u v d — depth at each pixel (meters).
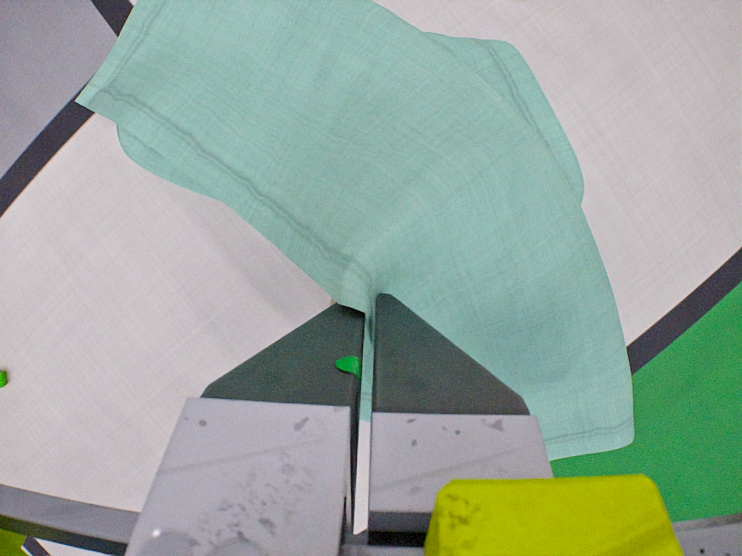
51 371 0.184
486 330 0.152
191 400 0.059
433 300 0.139
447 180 0.126
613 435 0.172
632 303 0.175
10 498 0.058
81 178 0.171
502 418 0.059
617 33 0.159
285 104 0.160
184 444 0.053
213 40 0.159
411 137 0.134
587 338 0.157
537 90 0.162
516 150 0.140
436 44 0.148
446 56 0.146
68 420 0.188
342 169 0.133
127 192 0.172
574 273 0.150
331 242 0.121
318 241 0.127
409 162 0.128
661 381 0.180
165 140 0.153
